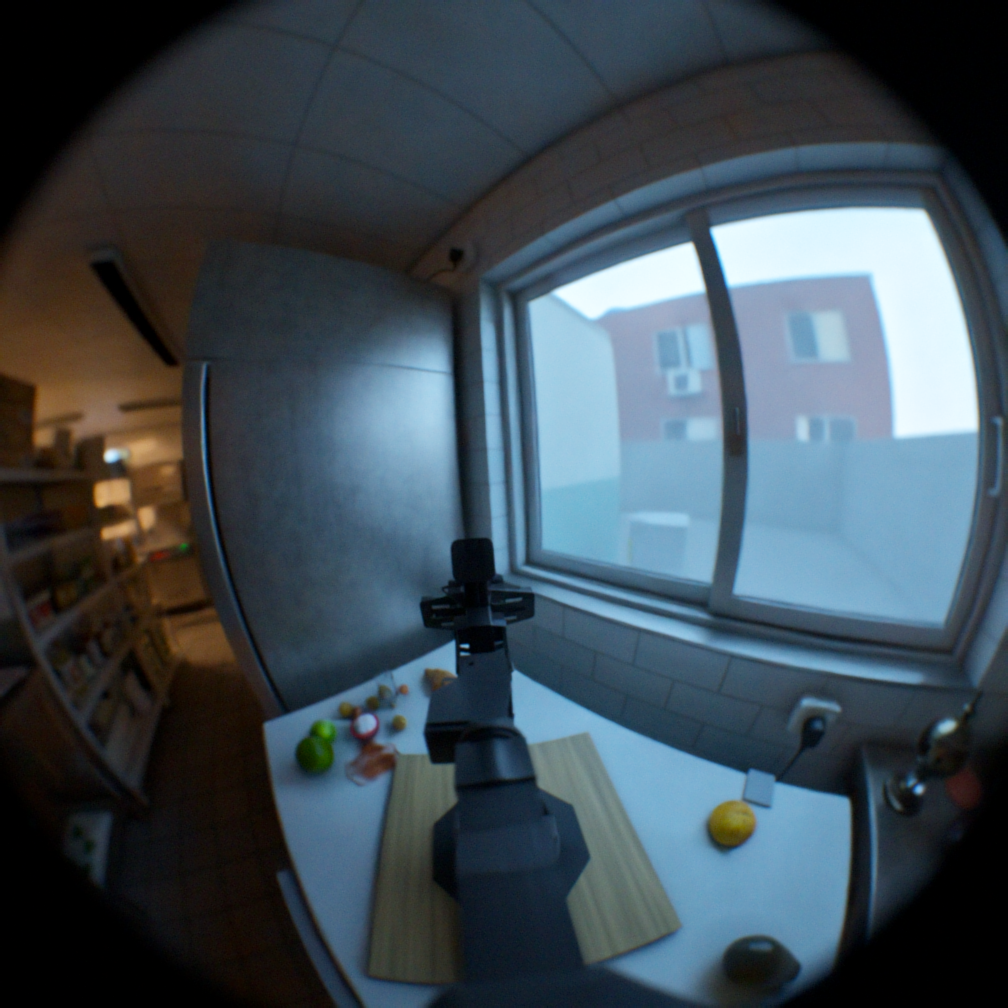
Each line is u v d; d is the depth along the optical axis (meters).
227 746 0.753
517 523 0.838
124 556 0.830
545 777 0.319
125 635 0.670
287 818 0.198
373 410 0.623
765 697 0.319
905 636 0.159
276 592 0.483
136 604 0.871
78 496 0.594
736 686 0.365
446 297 0.723
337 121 0.230
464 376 0.796
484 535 0.841
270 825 0.469
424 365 0.707
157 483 1.623
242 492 0.427
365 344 0.581
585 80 0.181
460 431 0.849
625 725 0.555
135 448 1.645
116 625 0.647
